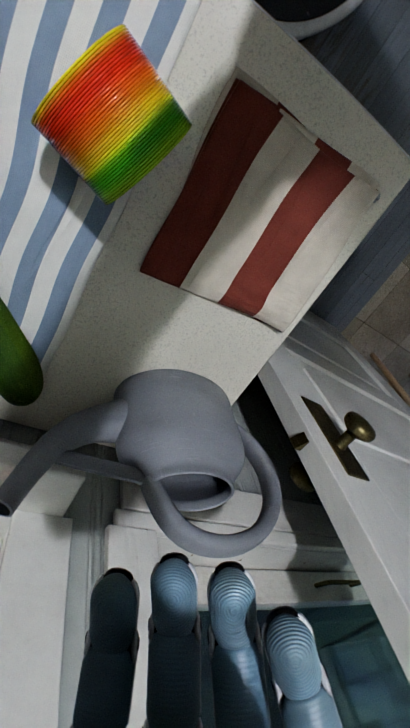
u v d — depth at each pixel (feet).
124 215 0.981
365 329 5.282
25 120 0.795
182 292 1.163
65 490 1.067
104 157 0.656
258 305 1.200
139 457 1.079
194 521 1.451
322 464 1.458
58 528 1.112
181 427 1.107
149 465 1.065
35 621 0.874
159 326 1.228
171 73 0.793
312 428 1.634
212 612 0.283
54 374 1.272
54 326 1.148
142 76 0.608
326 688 0.245
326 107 0.891
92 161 0.669
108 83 0.579
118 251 1.042
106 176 0.689
